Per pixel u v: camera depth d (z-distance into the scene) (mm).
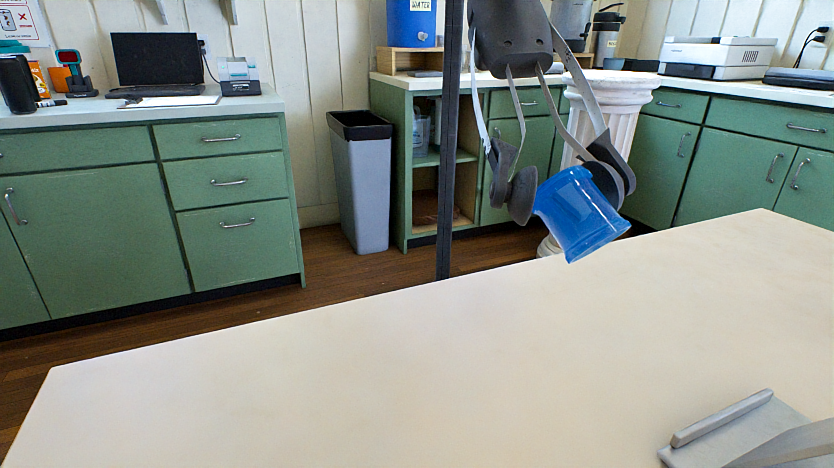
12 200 1339
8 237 1376
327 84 2252
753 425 388
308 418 403
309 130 2329
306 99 2255
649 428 395
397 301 581
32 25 1693
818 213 1616
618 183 253
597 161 262
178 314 1749
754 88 1743
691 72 2072
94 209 1442
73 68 1573
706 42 2227
